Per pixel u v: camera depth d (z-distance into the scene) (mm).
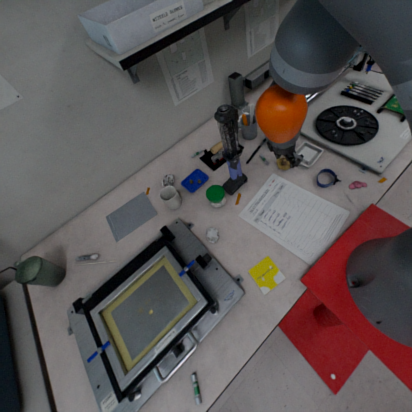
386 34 220
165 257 657
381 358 477
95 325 567
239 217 760
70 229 855
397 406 1035
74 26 581
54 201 803
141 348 535
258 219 742
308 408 1080
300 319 1280
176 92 892
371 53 256
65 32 576
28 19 521
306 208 735
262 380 1167
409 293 398
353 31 245
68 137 717
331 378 1118
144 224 810
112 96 739
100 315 584
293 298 595
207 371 538
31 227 798
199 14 567
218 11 573
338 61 356
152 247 663
